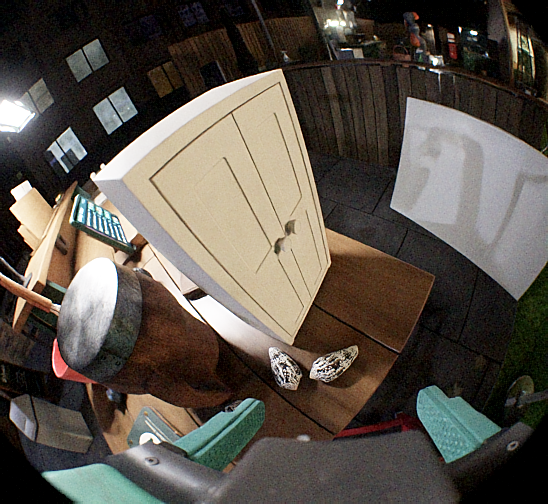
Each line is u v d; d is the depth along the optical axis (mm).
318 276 250
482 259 782
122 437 163
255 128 110
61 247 551
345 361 179
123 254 456
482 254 778
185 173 81
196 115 78
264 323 160
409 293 215
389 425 490
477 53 3117
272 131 124
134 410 201
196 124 79
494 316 655
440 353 723
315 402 173
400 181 1184
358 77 1228
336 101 1539
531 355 319
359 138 1674
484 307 726
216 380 208
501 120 607
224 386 202
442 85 813
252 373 216
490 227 698
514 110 471
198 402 144
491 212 673
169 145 72
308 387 187
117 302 120
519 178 458
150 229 94
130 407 205
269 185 132
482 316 704
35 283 229
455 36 3370
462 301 828
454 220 915
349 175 1838
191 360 182
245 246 125
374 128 1490
